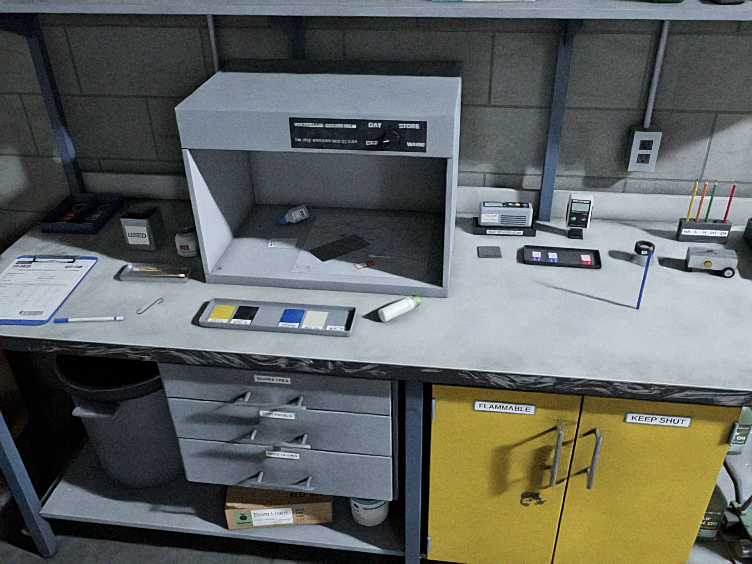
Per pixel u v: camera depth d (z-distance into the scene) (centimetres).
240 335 156.8
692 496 160.9
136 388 185.6
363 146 149.6
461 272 178.1
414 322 159.9
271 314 162.9
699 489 159.4
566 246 188.5
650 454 155.6
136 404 190.2
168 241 194.9
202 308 166.2
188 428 172.1
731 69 178.1
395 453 169.4
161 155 214.3
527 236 193.5
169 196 217.5
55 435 256.2
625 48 178.8
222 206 180.1
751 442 221.7
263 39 190.4
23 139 217.9
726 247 186.5
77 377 203.3
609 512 167.6
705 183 180.9
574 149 195.3
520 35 180.6
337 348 152.1
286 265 176.8
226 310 164.4
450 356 149.1
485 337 154.5
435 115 143.9
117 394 184.6
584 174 198.9
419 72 170.7
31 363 272.4
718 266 173.1
